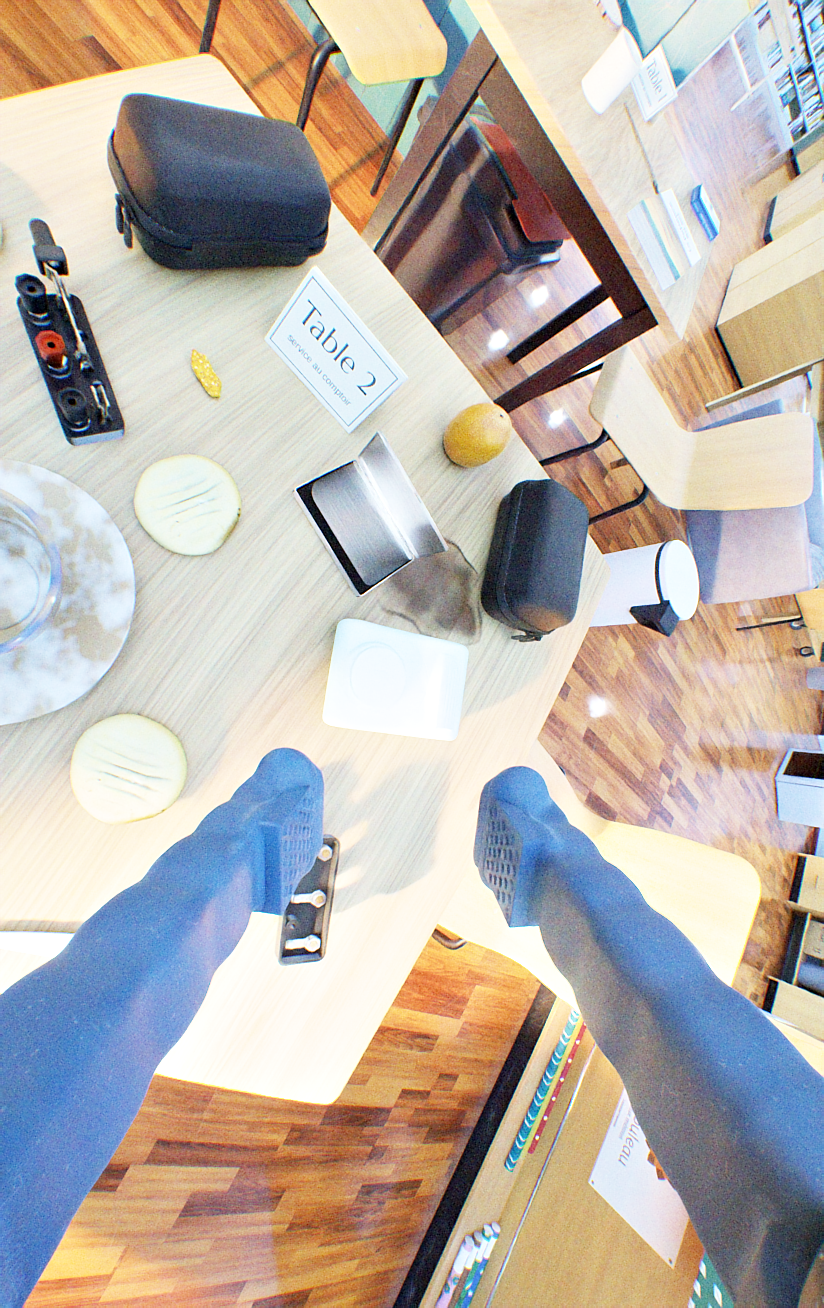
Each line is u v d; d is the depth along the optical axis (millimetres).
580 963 76
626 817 1886
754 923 3108
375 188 1155
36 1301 644
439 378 403
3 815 211
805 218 3945
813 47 5356
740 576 1567
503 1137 1278
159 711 265
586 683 1708
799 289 2423
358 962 341
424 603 387
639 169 715
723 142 3689
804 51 5514
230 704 293
